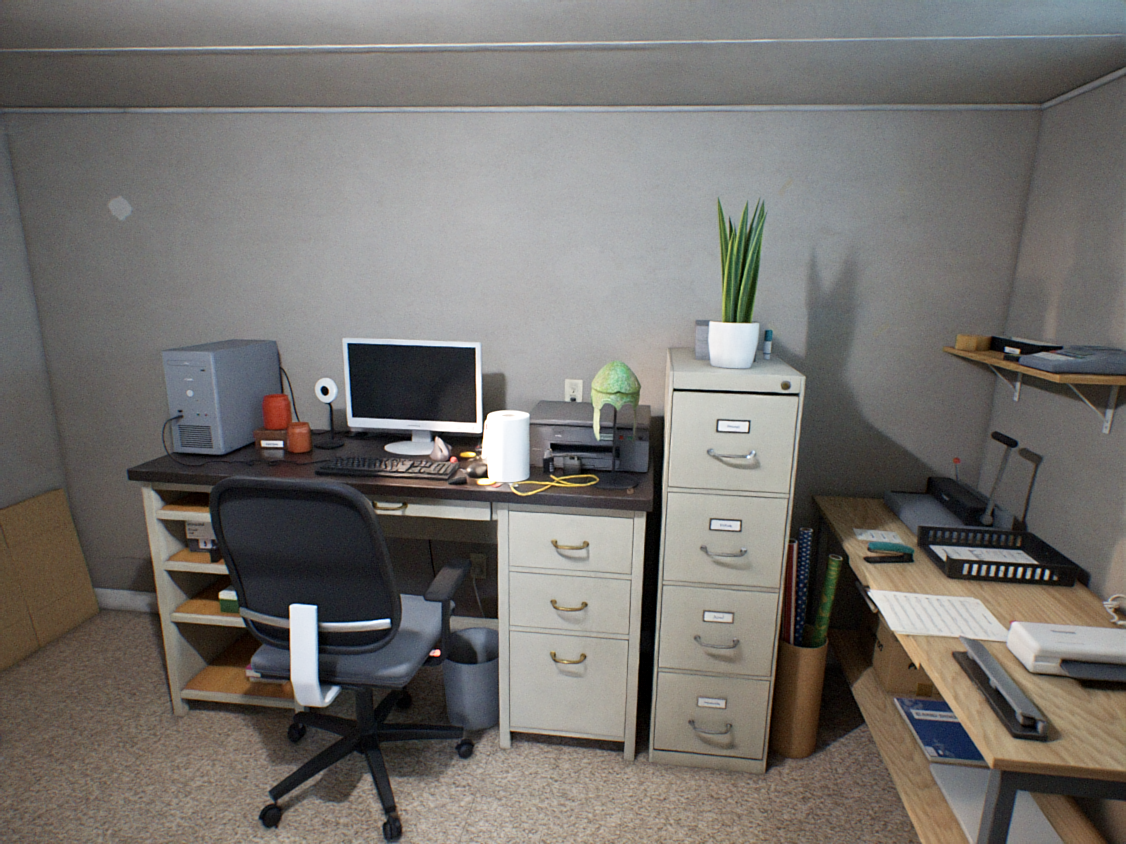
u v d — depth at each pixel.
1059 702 1.358
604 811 2.019
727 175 2.387
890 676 2.272
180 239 2.673
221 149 2.569
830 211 2.377
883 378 2.492
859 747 2.318
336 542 1.639
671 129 2.372
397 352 2.359
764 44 1.692
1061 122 2.124
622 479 2.140
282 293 2.678
